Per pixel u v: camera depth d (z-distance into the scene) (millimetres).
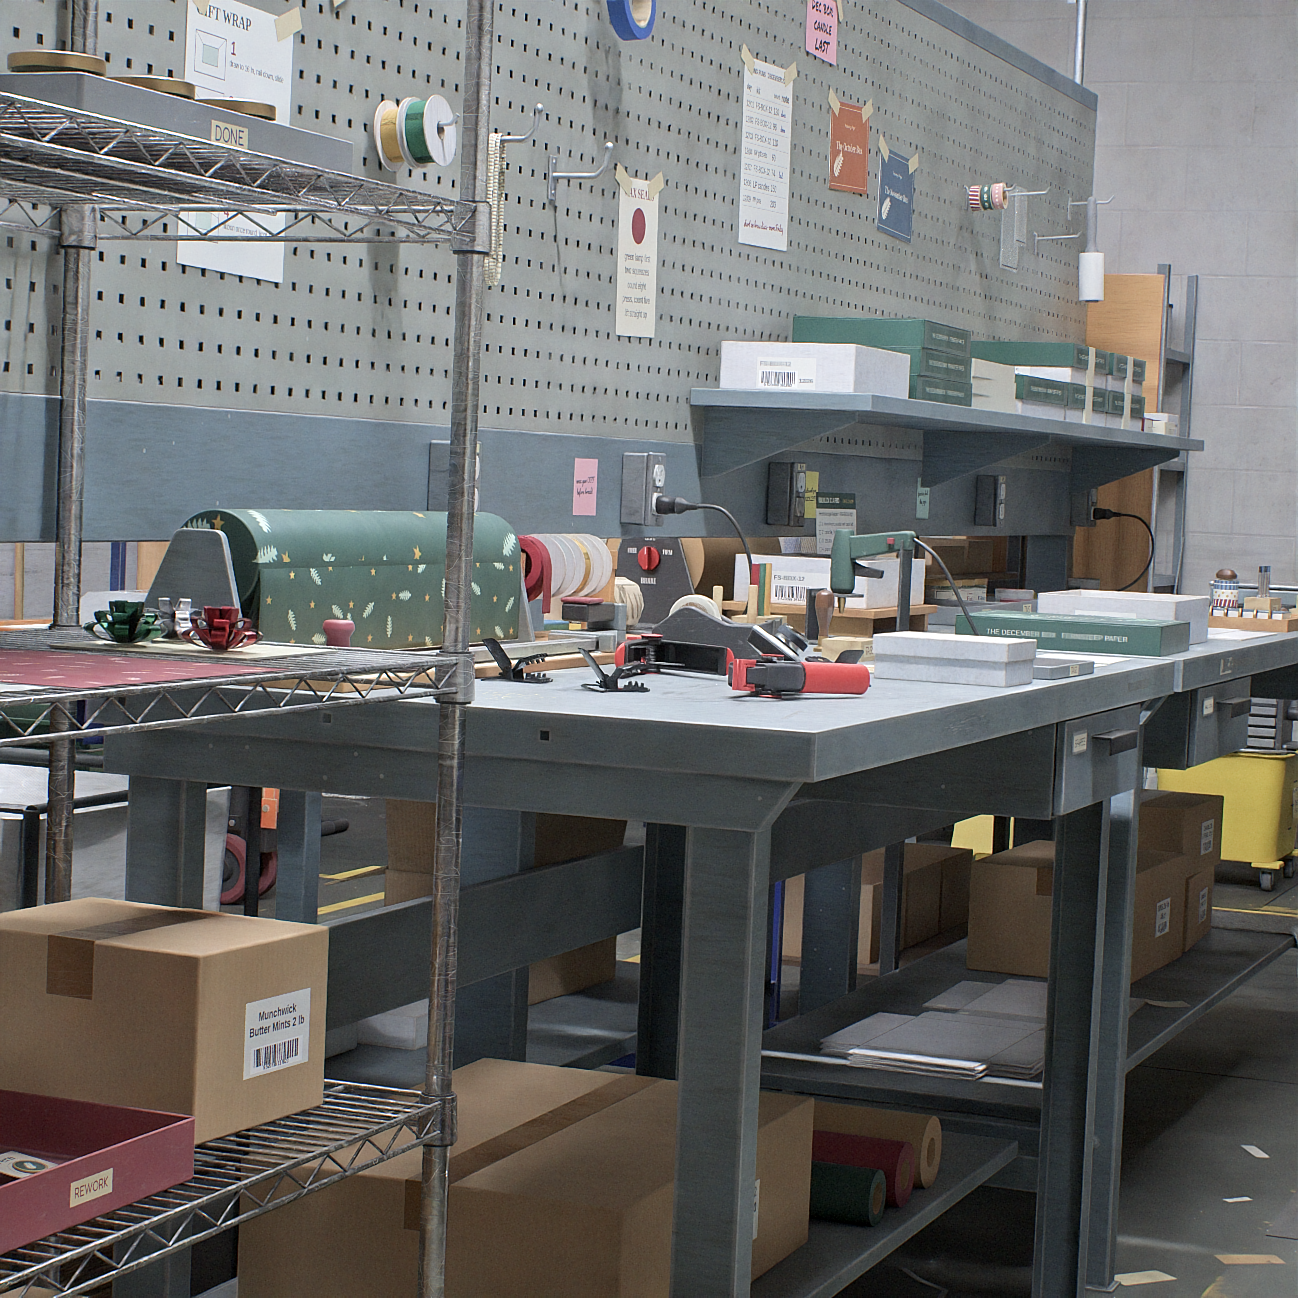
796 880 5936
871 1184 3461
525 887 3792
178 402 2978
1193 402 9293
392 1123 2538
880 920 5933
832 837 4958
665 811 2643
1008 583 6435
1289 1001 6602
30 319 2727
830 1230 3453
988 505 5722
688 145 4223
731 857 2653
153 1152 2244
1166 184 9298
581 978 4989
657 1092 3374
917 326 4504
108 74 2823
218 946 2447
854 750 2677
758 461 4575
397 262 3405
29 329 2894
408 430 3456
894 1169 3553
